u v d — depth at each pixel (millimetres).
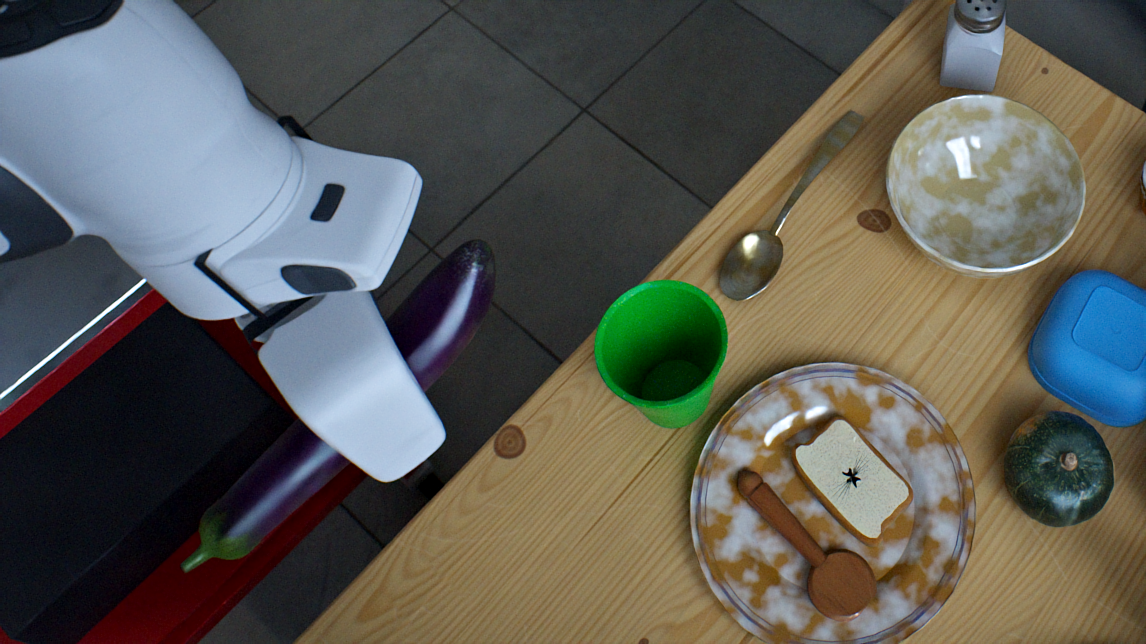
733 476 808
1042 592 787
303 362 577
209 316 567
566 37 1914
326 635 759
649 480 818
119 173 496
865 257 916
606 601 775
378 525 1494
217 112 521
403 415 584
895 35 1033
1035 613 780
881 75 1009
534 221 1732
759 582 771
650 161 1794
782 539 795
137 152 495
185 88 505
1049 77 1014
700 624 769
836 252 918
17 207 500
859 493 801
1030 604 783
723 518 792
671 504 810
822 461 812
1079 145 978
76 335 871
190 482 1217
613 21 1934
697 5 1958
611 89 1862
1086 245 928
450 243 1709
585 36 1916
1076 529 810
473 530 797
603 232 1726
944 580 774
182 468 1215
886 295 899
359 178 578
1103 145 979
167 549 1250
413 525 797
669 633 766
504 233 1720
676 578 784
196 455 1223
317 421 562
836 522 802
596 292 1675
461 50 1893
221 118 523
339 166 582
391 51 1888
